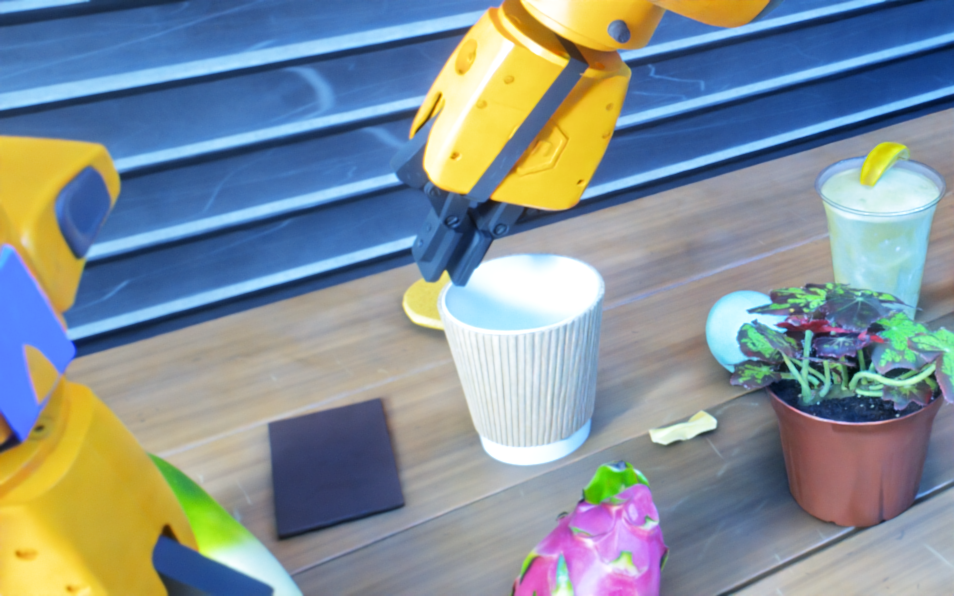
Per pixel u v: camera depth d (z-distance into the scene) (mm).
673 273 1124
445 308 864
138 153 1097
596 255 1149
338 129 1175
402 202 1241
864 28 1483
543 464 902
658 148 1381
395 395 971
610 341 1032
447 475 892
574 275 922
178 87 1098
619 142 1352
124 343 1151
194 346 1027
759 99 1433
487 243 832
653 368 1000
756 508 864
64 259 426
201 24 1093
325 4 1141
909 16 1514
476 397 878
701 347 1025
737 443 922
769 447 919
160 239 1120
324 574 814
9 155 441
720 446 919
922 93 1566
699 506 865
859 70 1493
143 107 1090
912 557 825
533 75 764
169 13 1078
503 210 826
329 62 1157
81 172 442
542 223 1336
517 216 834
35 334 397
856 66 1478
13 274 385
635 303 1081
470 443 922
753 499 871
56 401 428
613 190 1352
